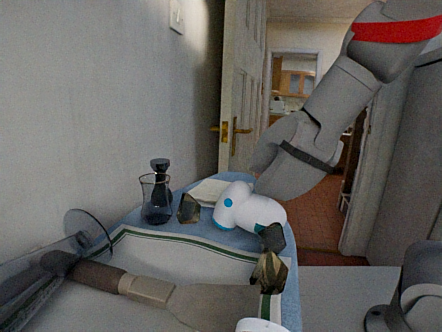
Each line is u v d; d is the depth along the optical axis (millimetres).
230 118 830
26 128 269
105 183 438
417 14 191
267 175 311
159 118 623
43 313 223
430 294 206
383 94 1336
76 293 251
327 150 289
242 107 1043
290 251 361
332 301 336
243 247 370
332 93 251
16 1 244
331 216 2363
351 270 406
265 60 3902
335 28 3466
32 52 264
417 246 274
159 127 630
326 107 258
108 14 376
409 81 1293
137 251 343
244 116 1070
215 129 912
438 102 1024
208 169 1171
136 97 504
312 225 2177
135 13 448
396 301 256
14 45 245
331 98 252
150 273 299
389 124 1392
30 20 258
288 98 7179
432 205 994
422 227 1043
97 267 254
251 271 313
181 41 685
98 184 418
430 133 1058
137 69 491
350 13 3173
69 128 336
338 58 249
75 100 340
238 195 382
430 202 1009
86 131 373
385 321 276
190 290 250
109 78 409
